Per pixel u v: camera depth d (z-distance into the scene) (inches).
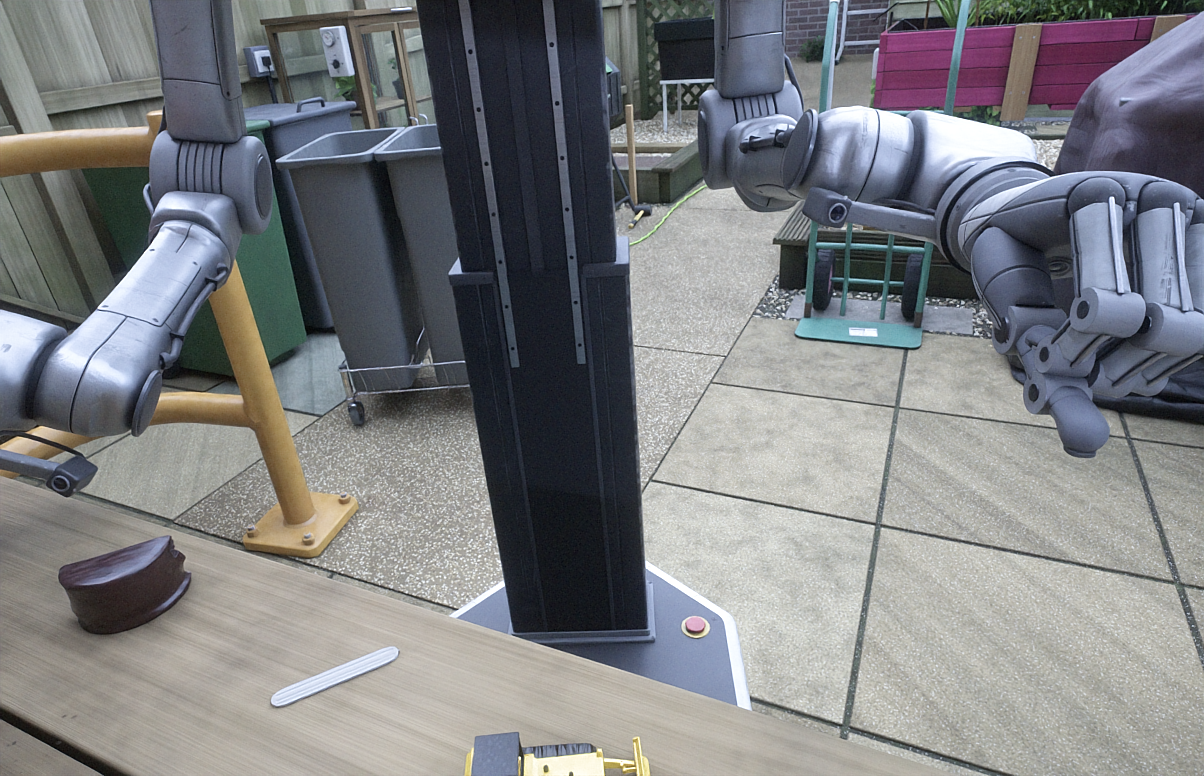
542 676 14.52
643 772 11.93
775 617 61.62
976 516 70.90
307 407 102.42
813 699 54.30
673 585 51.80
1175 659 54.85
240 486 85.98
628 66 272.71
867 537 69.48
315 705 14.34
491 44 31.52
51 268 101.93
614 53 267.15
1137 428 81.77
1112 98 79.45
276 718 14.15
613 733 13.27
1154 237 10.86
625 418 39.90
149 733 14.08
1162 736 49.57
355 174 81.14
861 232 120.04
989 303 13.03
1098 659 55.39
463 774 12.79
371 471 86.58
